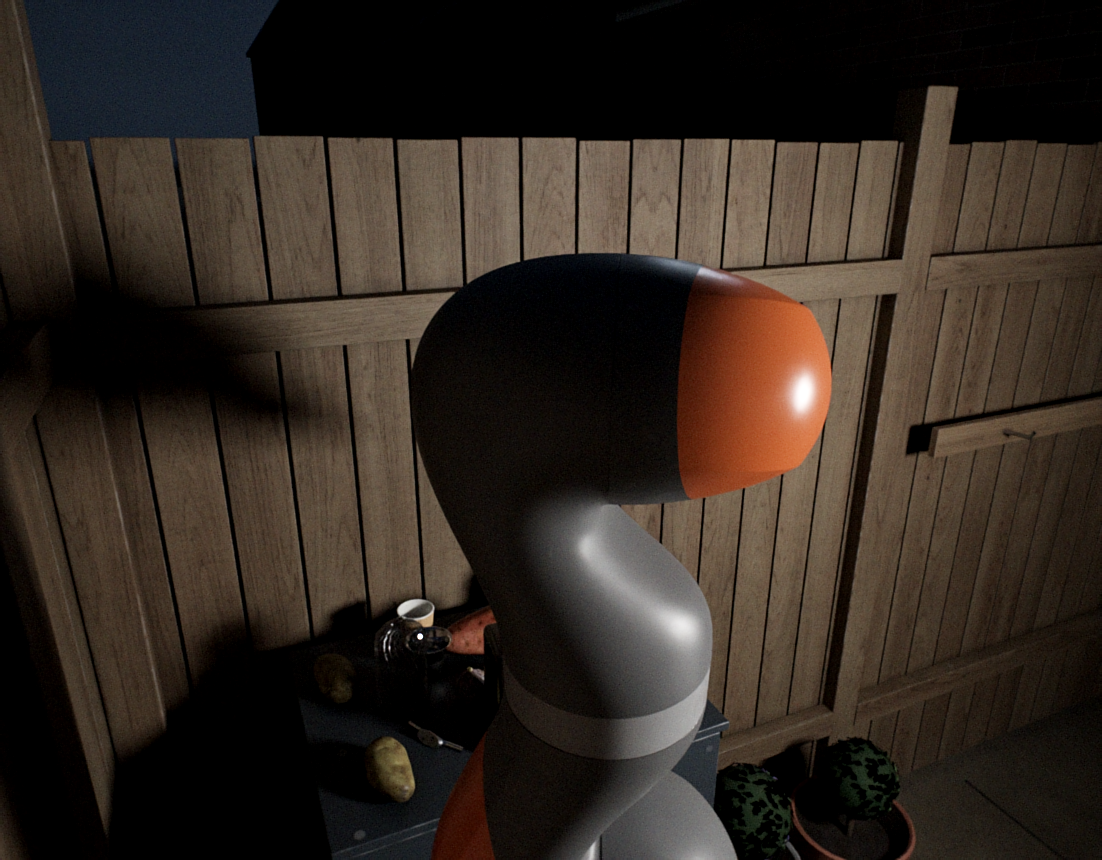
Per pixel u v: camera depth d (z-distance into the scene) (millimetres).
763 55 4235
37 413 1066
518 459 385
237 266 1148
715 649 1816
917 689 2124
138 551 1219
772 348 365
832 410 1726
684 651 456
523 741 490
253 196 1127
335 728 1128
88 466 1113
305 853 1529
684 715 469
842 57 3741
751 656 1875
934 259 1647
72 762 656
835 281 1557
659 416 361
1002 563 2183
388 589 1419
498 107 7807
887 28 3486
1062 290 1912
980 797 2282
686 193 1409
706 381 358
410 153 1196
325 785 1026
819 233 1558
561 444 374
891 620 2053
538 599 429
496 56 7670
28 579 607
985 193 1706
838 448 1771
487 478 398
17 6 934
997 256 1720
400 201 1213
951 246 1715
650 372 358
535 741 480
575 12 6086
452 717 1149
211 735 1368
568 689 446
